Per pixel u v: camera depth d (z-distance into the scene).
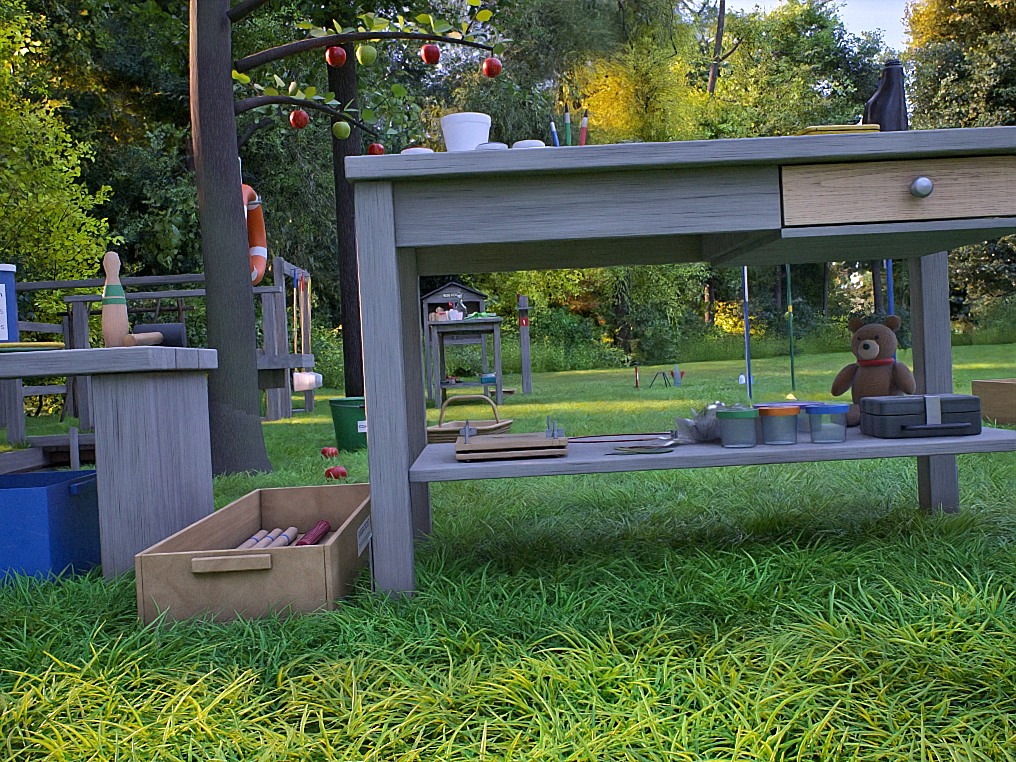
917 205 1.577
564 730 0.986
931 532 1.844
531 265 2.062
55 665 1.231
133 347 1.768
